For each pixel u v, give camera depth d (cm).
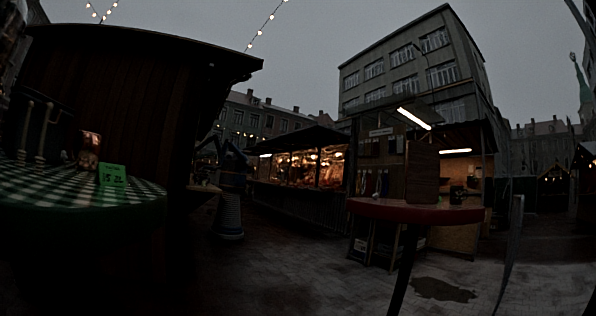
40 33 66.7
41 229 6.6
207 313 116.0
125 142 133.1
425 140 390.3
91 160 35.2
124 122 133.1
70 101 103.7
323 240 380.7
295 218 601.5
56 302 14.5
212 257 229.4
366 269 235.9
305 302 154.2
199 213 475.6
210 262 213.1
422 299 141.3
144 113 142.4
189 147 159.8
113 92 127.3
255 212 628.6
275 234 394.9
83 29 103.2
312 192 505.5
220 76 330.6
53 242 7.6
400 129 240.3
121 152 130.9
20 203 5.0
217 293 149.0
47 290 13.2
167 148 151.6
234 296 150.1
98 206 13.8
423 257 265.7
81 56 106.3
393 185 237.6
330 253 302.9
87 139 33.8
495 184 646.9
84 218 11.6
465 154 420.1
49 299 12.5
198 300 130.2
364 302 152.4
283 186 642.5
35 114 17.8
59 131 26.7
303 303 152.3
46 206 7.7
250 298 151.6
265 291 168.4
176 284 141.0
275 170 1013.5
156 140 147.0
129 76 134.7
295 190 576.9
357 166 298.8
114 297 89.2
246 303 142.1
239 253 262.0
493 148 323.8
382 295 162.7
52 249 7.3
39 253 5.7
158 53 147.6
